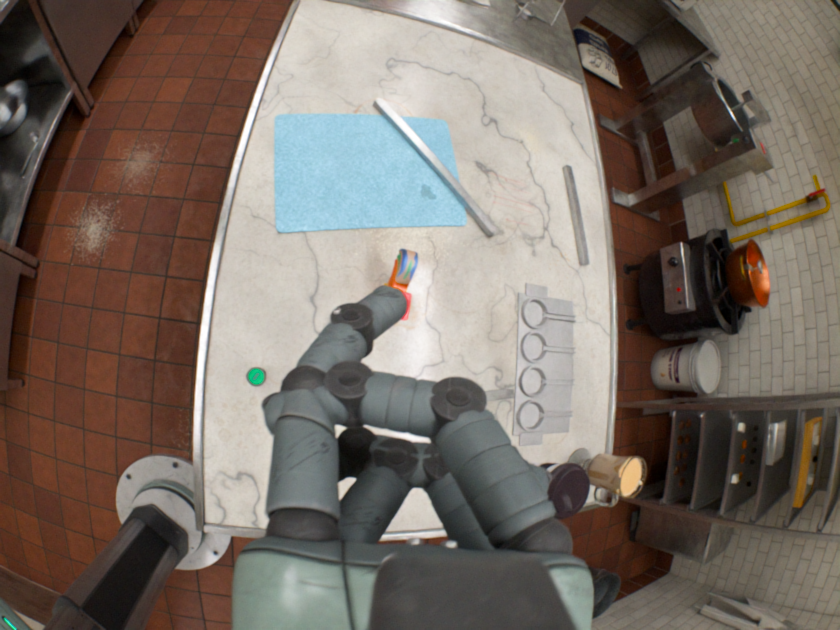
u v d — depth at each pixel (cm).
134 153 126.6
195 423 46.6
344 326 13.8
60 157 113.2
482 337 63.6
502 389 62.4
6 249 81.0
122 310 118.6
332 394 11.4
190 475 114.2
